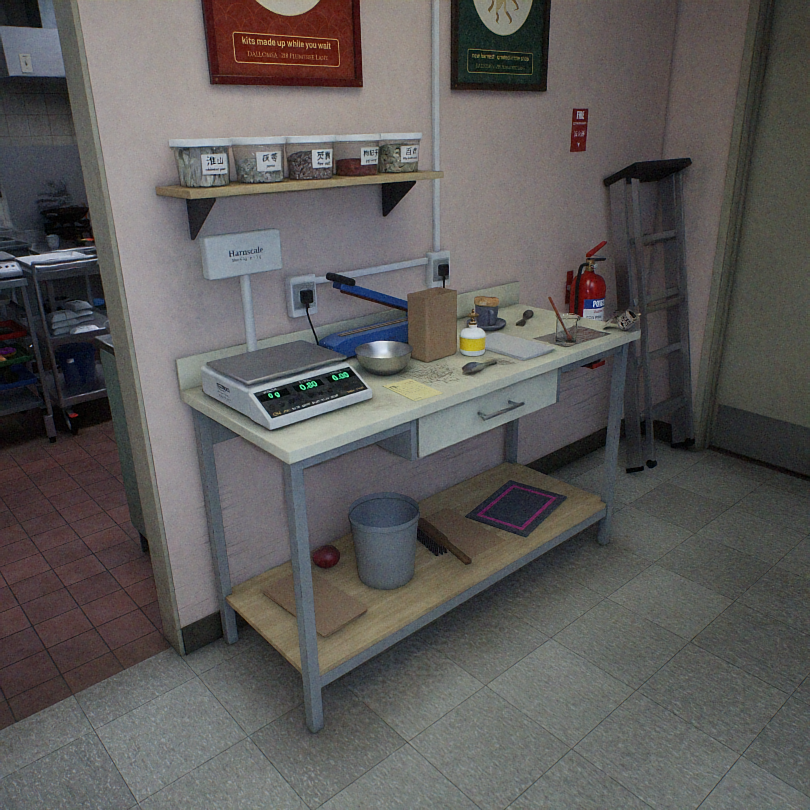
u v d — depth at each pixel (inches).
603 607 94.12
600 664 84.24
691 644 87.13
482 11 91.48
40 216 223.12
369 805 67.35
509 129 100.70
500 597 96.57
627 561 103.86
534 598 96.21
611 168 119.06
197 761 72.46
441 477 110.91
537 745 73.45
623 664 84.16
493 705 78.63
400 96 86.79
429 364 83.74
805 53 110.20
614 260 126.84
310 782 69.85
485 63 94.14
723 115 118.46
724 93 117.46
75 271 143.69
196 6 68.27
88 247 212.74
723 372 133.38
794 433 126.26
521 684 81.49
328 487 95.81
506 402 82.44
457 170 96.19
